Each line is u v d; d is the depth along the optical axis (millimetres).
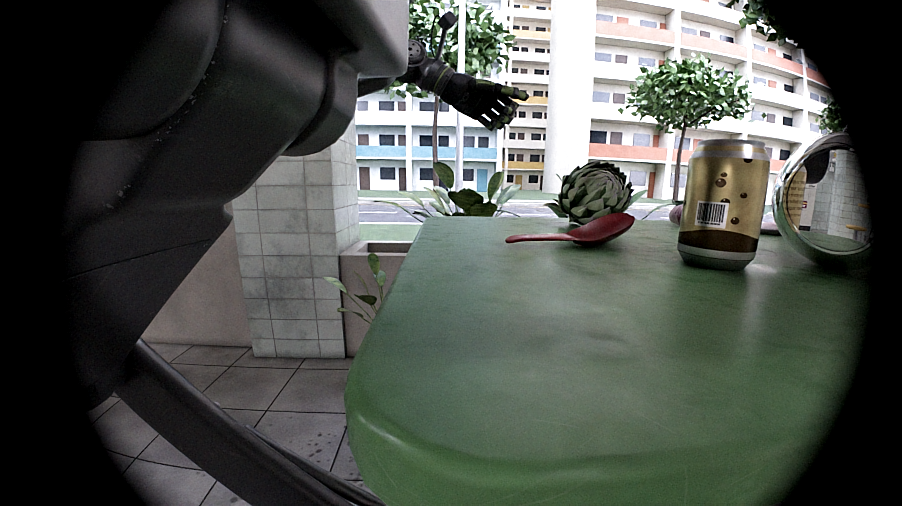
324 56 234
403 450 89
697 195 285
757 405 101
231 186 237
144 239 217
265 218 1381
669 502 83
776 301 203
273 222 1387
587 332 159
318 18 233
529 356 136
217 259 1507
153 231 219
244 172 235
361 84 591
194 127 157
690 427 93
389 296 205
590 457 84
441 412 101
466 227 528
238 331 1599
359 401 107
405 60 293
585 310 187
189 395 397
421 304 192
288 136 239
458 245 375
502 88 639
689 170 295
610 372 125
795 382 112
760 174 256
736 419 95
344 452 999
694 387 113
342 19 187
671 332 159
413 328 160
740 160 256
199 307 1559
